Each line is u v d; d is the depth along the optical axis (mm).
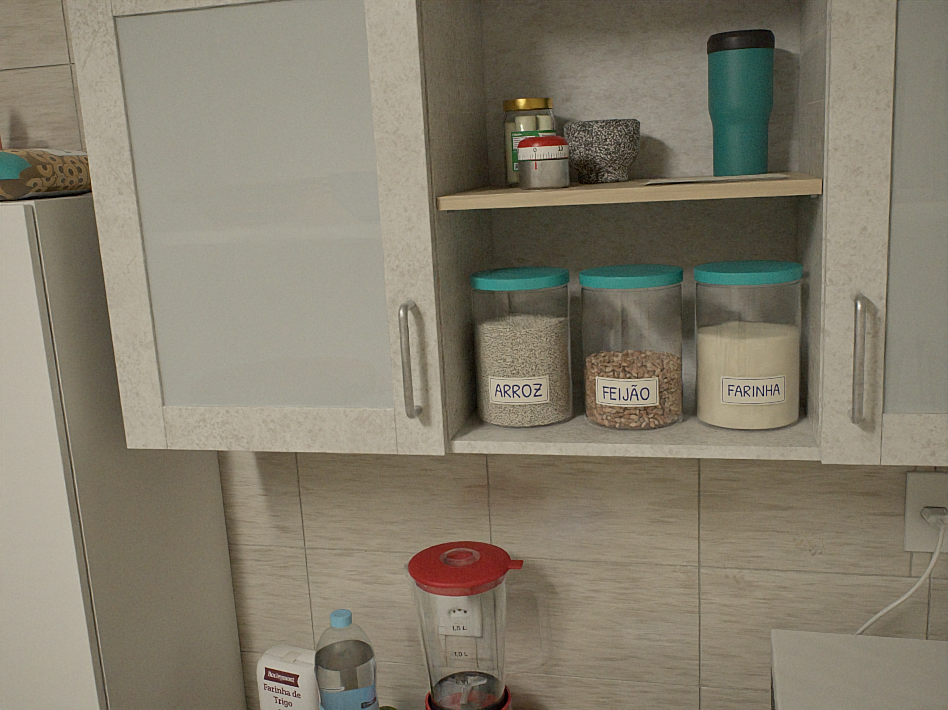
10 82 1527
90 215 1257
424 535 1525
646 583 1454
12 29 1506
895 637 1381
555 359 1179
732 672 1452
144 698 1372
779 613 1414
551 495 1460
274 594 1617
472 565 1345
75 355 1226
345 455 1528
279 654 1527
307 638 1620
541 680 1532
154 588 1398
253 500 1587
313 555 1582
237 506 1597
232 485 1590
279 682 1500
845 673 1217
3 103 1538
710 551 1419
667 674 1478
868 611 1382
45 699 1292
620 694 1504
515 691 1547
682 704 1482
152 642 1393
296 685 1485
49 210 1179
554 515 1465
